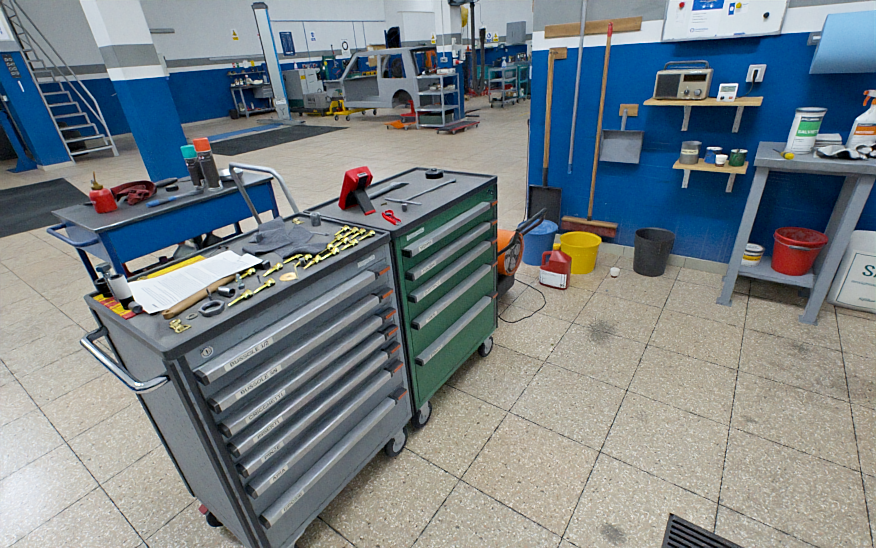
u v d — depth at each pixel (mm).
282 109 10926
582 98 2856
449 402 1964
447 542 1408
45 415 2074
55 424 2015
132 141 10233
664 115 2624
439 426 1843
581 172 3070
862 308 2327
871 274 2243
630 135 2744
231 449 1004
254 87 13246
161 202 1876
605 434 1746
